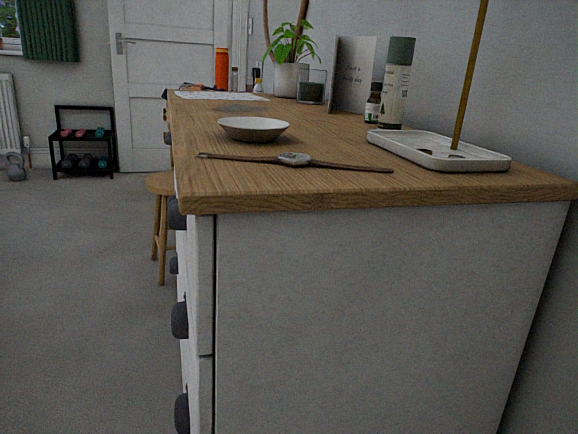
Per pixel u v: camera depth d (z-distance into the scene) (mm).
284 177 433
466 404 598
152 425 1157
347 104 1026
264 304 441
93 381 1293
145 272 1935
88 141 3414
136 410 1201
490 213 483
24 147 3300
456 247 487
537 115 581
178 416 716
